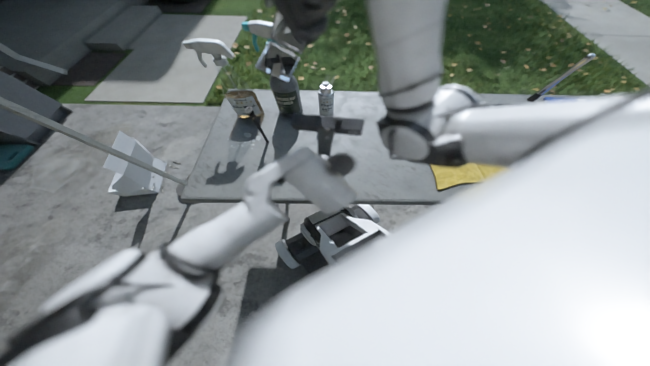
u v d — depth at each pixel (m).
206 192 0.551
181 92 1.833
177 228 1.206
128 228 1.200
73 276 1.065
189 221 1.229
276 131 0.671
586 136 0.085
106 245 1.149
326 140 0.343
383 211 1.288
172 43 2.260
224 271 1.092
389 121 0.269
